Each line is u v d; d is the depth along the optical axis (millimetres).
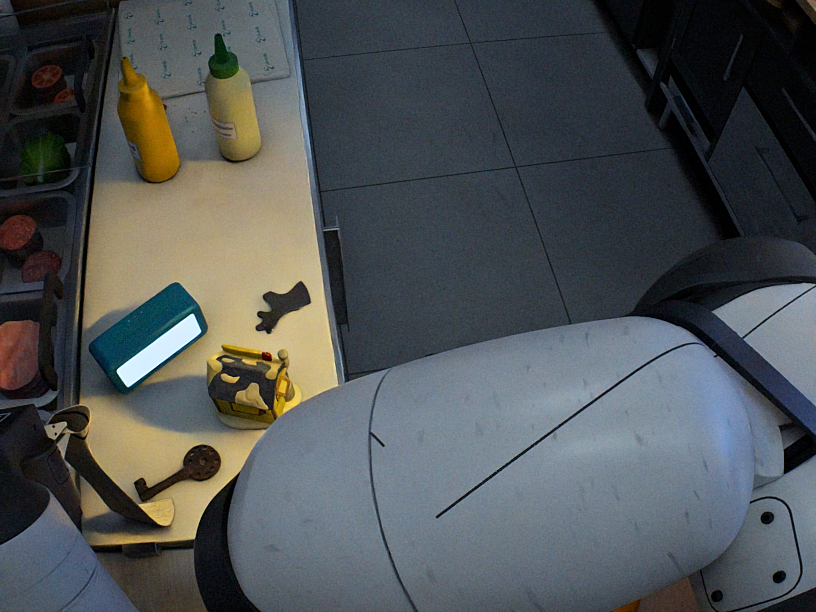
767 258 301
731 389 225
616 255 2121
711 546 203
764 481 236
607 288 2049
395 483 215
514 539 200
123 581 703
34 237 1013
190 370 855
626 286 2056
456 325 1955
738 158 1961
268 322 899
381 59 2596
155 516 734
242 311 910
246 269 949
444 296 2009
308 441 239
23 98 1194
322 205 2181
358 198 2204
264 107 1134
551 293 2031
